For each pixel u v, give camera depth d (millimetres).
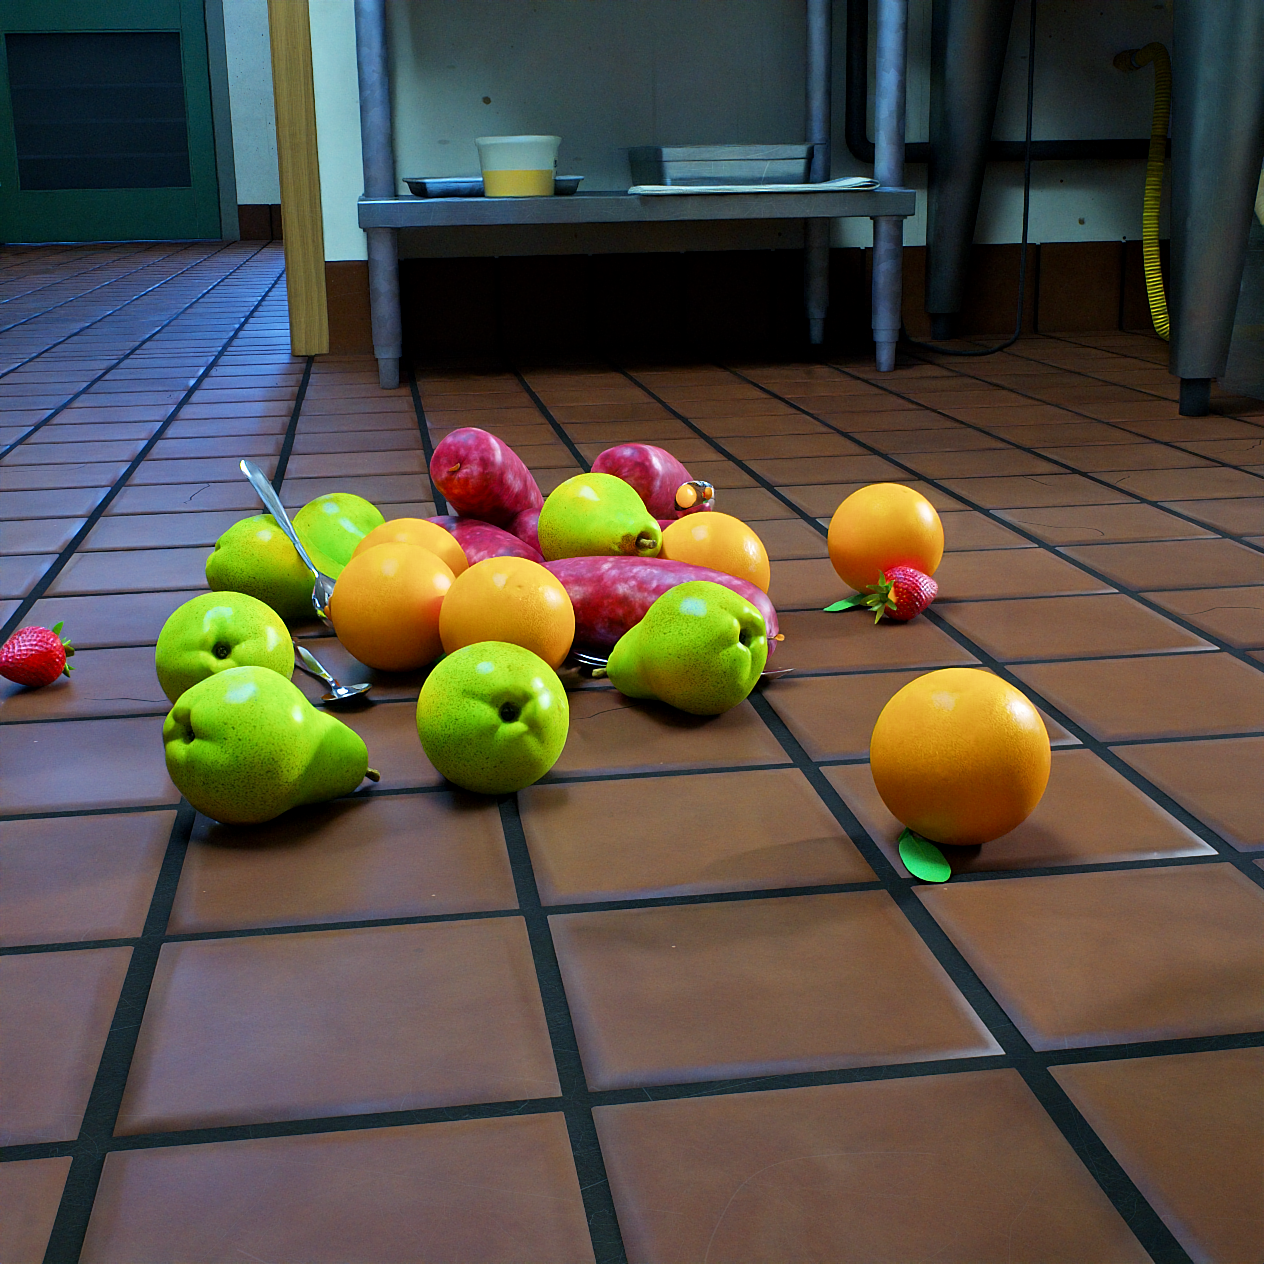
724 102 2817
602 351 2814
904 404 2146
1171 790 832
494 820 810
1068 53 2877
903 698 755
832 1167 526
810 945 675
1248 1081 570
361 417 2122
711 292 2884
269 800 782
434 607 1013
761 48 2804
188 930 700
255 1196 517
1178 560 1300
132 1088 579
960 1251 485
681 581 1019
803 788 844
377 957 671
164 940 693
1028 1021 613
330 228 2778
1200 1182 515
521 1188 519
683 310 2886
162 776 877
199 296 4220
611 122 2799
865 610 1173
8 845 790
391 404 2233
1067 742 904
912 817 749
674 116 2811
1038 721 749
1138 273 2982
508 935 689
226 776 772
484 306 2836
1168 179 2956
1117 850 761
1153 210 2736
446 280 2817
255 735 773
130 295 4286
